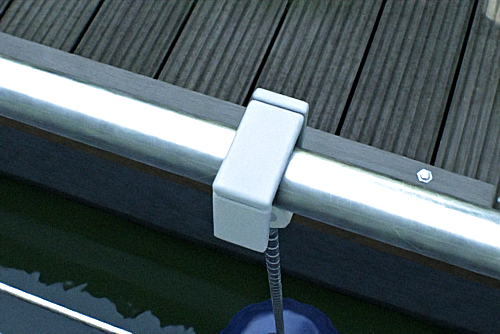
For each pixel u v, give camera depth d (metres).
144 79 1.131
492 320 1.317
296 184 0.296
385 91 1.221
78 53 1.251
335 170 0.297
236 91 1.218
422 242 0.290
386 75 1.236
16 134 1.363
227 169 0.288
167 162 0.308
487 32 1.281
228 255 1.568
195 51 1.255
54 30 1.274
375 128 1.188
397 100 1.213
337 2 1.307
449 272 1.221
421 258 1.214
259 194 0.283
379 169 1.063
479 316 1.322
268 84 1.225
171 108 0.313
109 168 1.342
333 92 1.219
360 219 0.293
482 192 1.047
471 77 1.236
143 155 0.310
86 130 0.311
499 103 1.213
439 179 1.056
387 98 1.215
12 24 1.280
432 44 1.267
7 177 1.646
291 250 1.361
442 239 0.287
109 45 1.259
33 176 1.501
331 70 1.239
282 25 1.282
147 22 1.283
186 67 1.239
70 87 0.314
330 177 0.295
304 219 1.243
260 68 1.250
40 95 0.313
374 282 1.353
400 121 1.194
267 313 0.927
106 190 1.429
